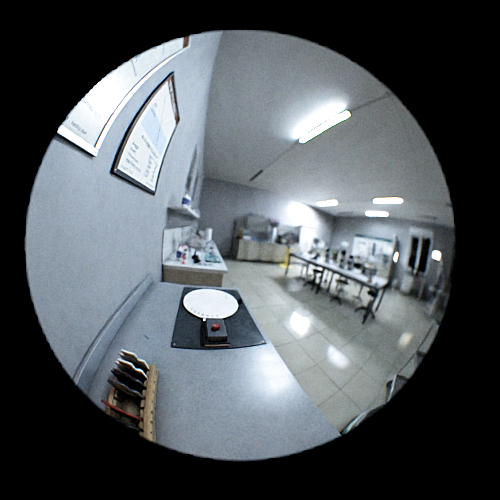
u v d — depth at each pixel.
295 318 1.819
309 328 1.538
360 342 0.977
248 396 0.190
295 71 0.393
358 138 1.020
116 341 0.229
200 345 0.370
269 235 5.962
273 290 2.884
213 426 0.080
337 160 1.921
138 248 0.578
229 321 0.546
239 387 0.222
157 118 0.347
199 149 1.966
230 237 5.512
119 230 0.378
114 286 0.341
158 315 0.468
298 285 3.310
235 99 1.047
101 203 0.239
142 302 0.513
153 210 0.729
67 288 0.101
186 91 0.425
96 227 0.235
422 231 1.493
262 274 3.954
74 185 0.105
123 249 0.422
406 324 0.739
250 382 0.242
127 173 0.334
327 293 2.803
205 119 1.475
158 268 0.958
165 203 0.957
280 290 2.912
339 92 0.431
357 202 3.636
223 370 0.282
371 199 2.823
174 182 1.078
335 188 3.331
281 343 1.272
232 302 0.703
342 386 0.450
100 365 0.100
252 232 5.727
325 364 0.825
